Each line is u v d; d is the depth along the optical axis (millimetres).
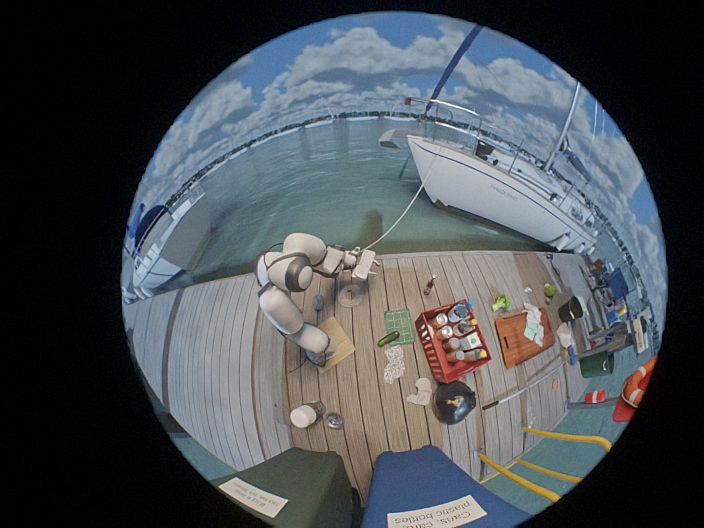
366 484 393
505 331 946
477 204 2150
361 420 657
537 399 668
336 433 592
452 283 1172
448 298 1101
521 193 1551
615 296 917
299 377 745
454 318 858
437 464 364
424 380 804
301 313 498
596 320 1024
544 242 2336
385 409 705
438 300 1106
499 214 2132
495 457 465
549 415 561
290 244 406
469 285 1173
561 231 1773
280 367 730
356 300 1036
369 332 943
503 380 789
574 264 1590
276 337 825
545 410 595
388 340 885
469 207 2309
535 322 958
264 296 347
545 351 878
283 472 203
